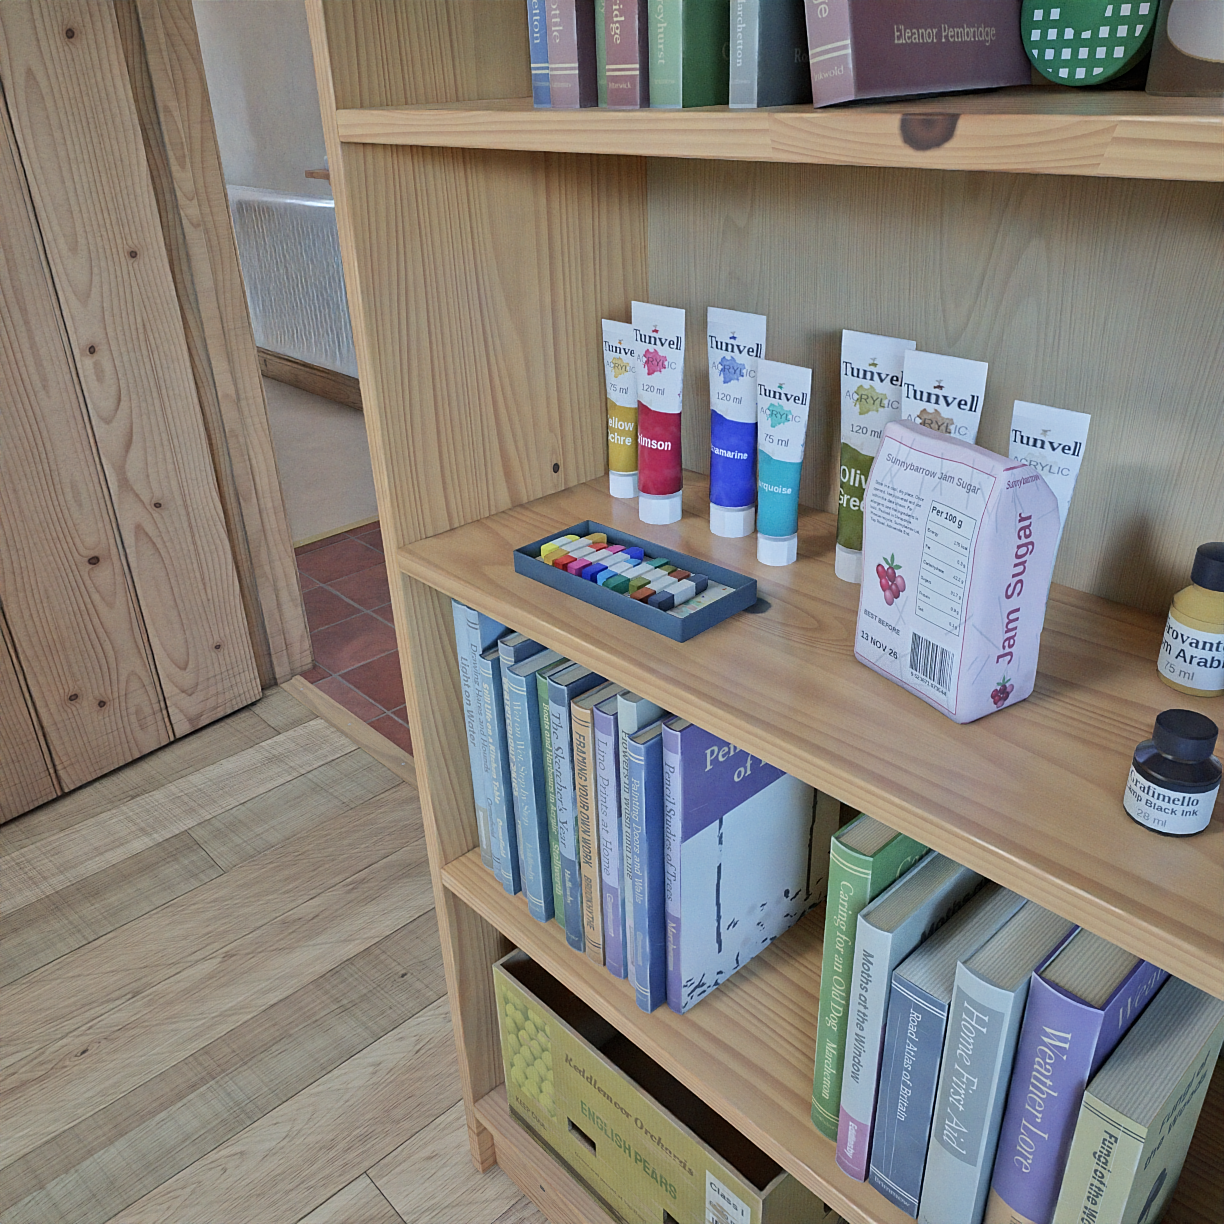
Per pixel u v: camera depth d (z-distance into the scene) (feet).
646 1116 2.999
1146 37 1.650
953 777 1.848
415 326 2.650
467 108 2.104
